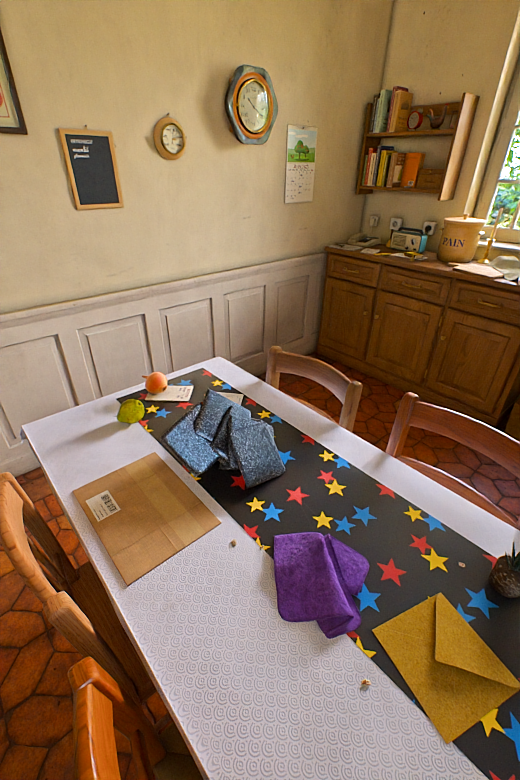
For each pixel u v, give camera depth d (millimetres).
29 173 1491
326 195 2640
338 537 757
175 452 879
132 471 906
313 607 625
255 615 625
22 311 1642
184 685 540
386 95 2418
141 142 1715
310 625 613
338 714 514
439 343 2377
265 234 2416
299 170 2381
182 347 2317
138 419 1056
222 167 2030
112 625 896
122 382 2135
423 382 2581
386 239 2922
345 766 470
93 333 1909
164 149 1771
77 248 1717
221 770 465
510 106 2213
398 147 2623
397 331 2577
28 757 1028
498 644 591
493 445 837
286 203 2428
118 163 1687
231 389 1247
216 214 2122
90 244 1746
